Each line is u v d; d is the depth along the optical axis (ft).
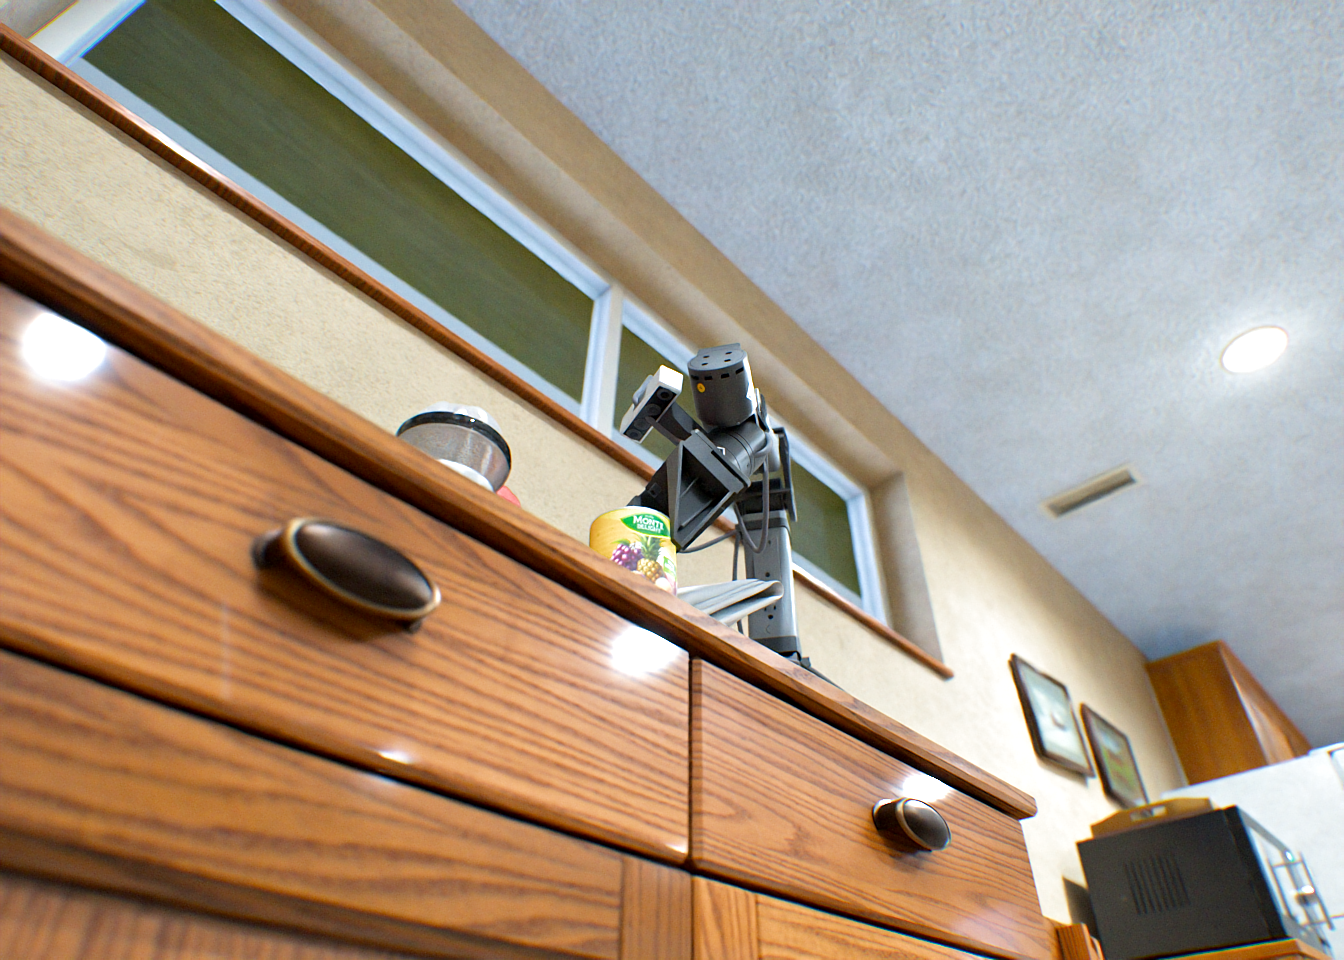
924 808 2.334
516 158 5.629
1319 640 12.414
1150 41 5.800
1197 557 10.697
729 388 2.622
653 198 6.614
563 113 6.105
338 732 1.277
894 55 5.904
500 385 4.181
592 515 4.260
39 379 1.172
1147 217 6.891
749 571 3.520
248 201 3.396
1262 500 9.790
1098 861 6.464
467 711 1.472
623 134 6.369
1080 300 7.557
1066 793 7.497
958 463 9.286
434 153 5.459
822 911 2.050
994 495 9.718
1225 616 11.843
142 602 1.146
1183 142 6.378
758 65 5.966
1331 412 8.647
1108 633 11.470
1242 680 11.857
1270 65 5.908
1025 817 3.055
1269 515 10.015
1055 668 8.923
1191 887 5.941
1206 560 10.751
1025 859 2.901
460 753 1.422
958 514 8.790
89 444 1.186
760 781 1.999
